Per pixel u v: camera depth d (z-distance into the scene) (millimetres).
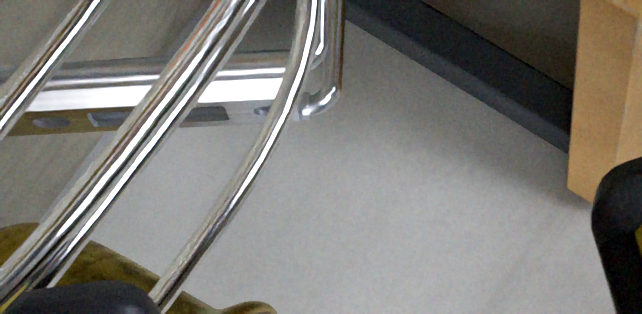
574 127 463
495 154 535
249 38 561
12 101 145
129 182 138
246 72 332
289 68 170
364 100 548
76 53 495
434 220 531
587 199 516
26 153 502
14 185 507
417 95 546
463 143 538
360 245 531
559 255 521
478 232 527
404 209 533
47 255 117
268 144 168
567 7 550
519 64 518
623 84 410
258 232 537
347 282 527
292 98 169
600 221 113
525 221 526
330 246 532
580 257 520
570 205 526
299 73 169
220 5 123
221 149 549
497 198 530
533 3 552
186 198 544
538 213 527
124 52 524
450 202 532
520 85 516
